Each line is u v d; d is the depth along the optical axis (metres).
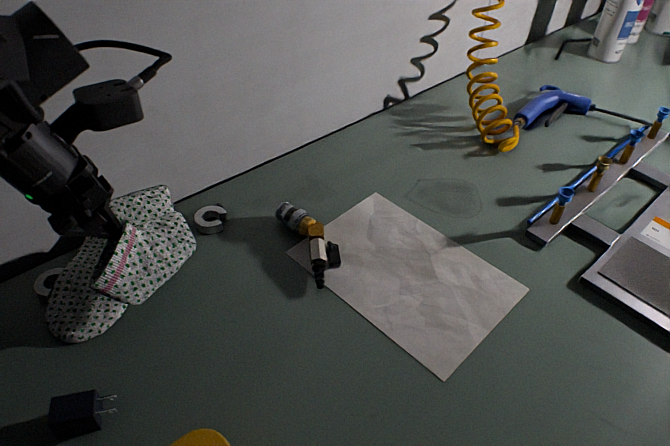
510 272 0.615
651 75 1.006
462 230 0.664
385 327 0.549
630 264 0.617
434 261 0.621
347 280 0.593
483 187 0.731
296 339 0.534
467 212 0.690
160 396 0.484
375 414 0.479
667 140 0.839
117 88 0.459
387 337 0.541
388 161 0.767
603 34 1.008
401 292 0.584
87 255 0.591
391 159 0.771
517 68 1.002
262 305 0.564
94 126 0.443
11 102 0.385
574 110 0.882
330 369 0.511
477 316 0.565
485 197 0.715
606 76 0.993
